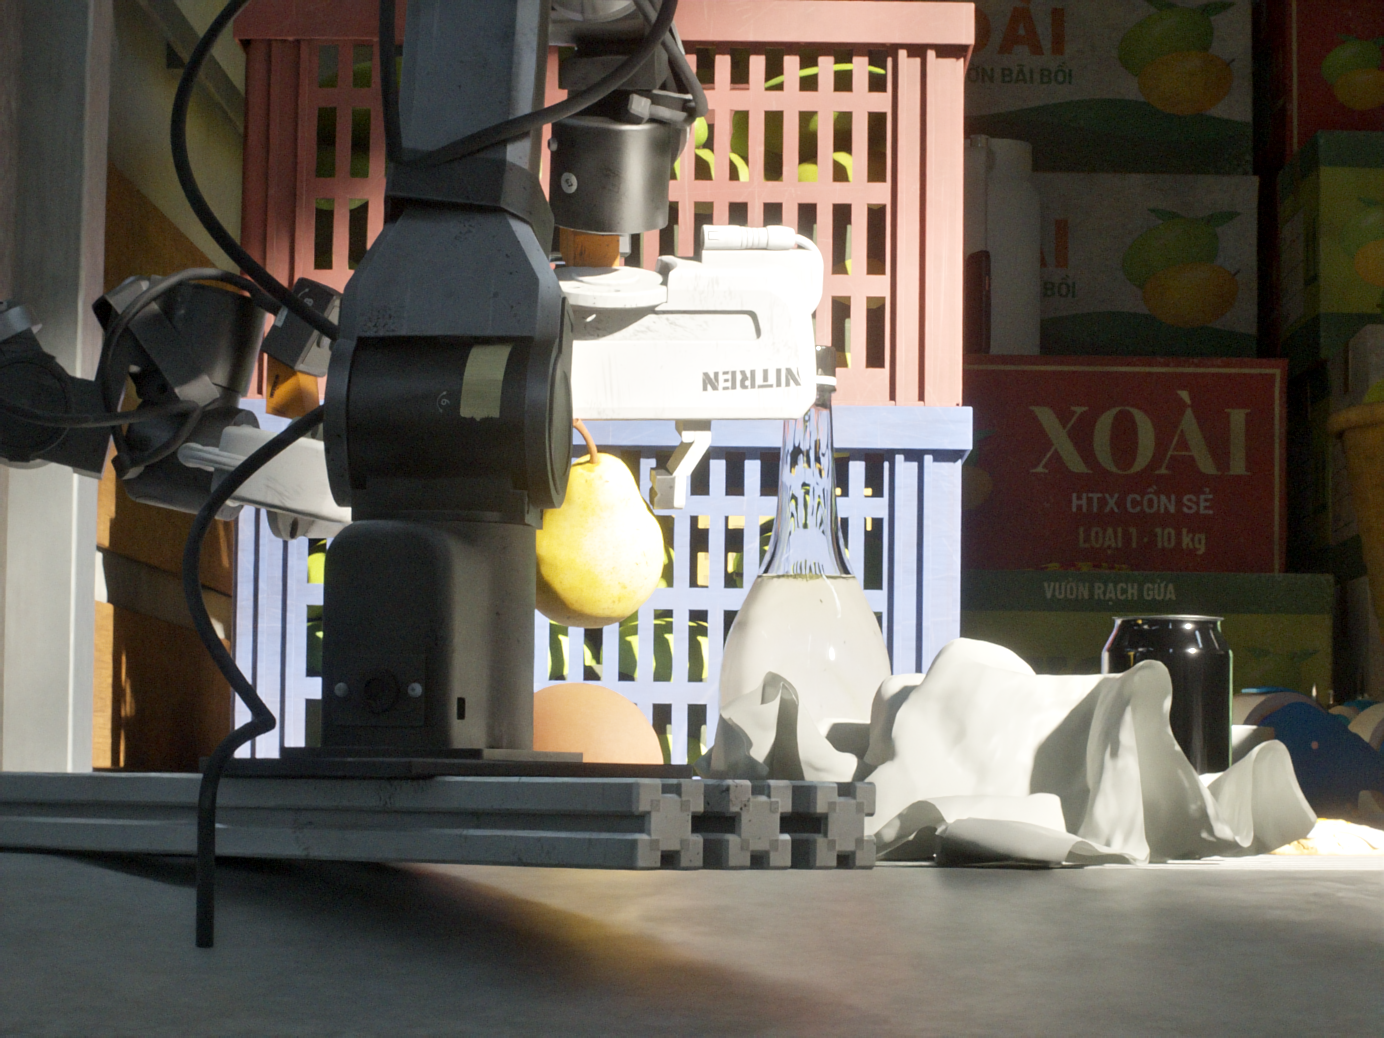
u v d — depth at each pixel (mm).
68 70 2622
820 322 2860
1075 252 5248
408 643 1424
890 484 2853
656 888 1518
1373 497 4034
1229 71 5266
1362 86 5257
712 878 1542
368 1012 1283
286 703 2841
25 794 1587
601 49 1900
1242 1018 1286
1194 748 2027
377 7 2865
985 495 4861
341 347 1472
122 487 3006
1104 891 1520
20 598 2601
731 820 1343
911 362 2858
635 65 1544
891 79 2871
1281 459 4855
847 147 2925
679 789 1325
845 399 2857
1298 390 5097
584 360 1916
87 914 1446
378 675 1422
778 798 1353
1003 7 5269
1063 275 5247
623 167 1883
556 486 1467
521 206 1489
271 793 1463
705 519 3626
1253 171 5546
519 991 1321
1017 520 4858
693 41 2874
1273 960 1384
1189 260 5246
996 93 5261
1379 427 4001
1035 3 5270
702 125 3001
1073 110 5261
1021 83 5262
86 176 2619
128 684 3046
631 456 3183
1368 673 4475
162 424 1995
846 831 1372
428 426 1455
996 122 5259
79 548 2612
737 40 2862
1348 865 1639
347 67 2875
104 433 1991
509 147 1496
